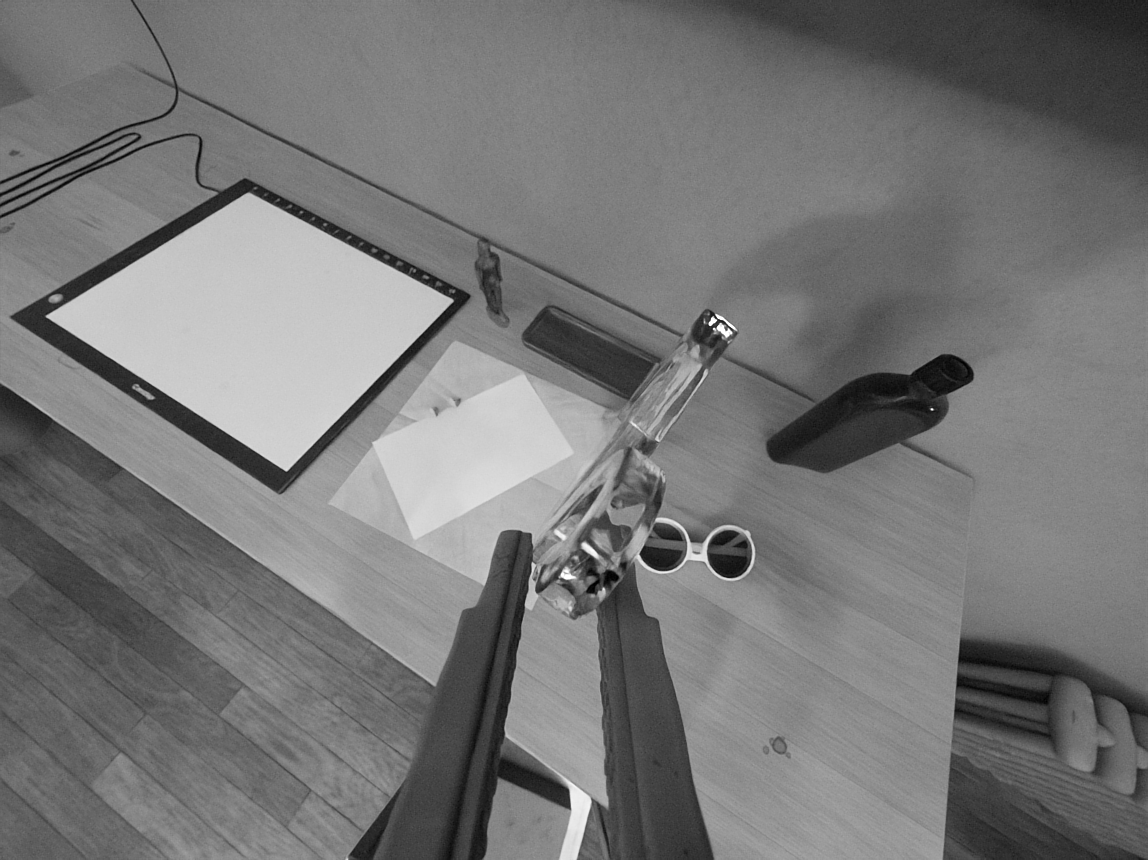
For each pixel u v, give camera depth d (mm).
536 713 368
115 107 696
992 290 358
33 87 1135
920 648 420
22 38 929
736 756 366
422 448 469
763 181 381
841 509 481
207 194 624
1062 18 236
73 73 939
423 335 533
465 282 590
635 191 455
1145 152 259
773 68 314
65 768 980
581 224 532
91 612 1121
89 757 992
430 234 627
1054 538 554
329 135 649
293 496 435
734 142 367
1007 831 1076
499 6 377
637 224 488
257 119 715
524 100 436
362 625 387
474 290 585
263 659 1104
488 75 435
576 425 500
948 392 322
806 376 544
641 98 377
